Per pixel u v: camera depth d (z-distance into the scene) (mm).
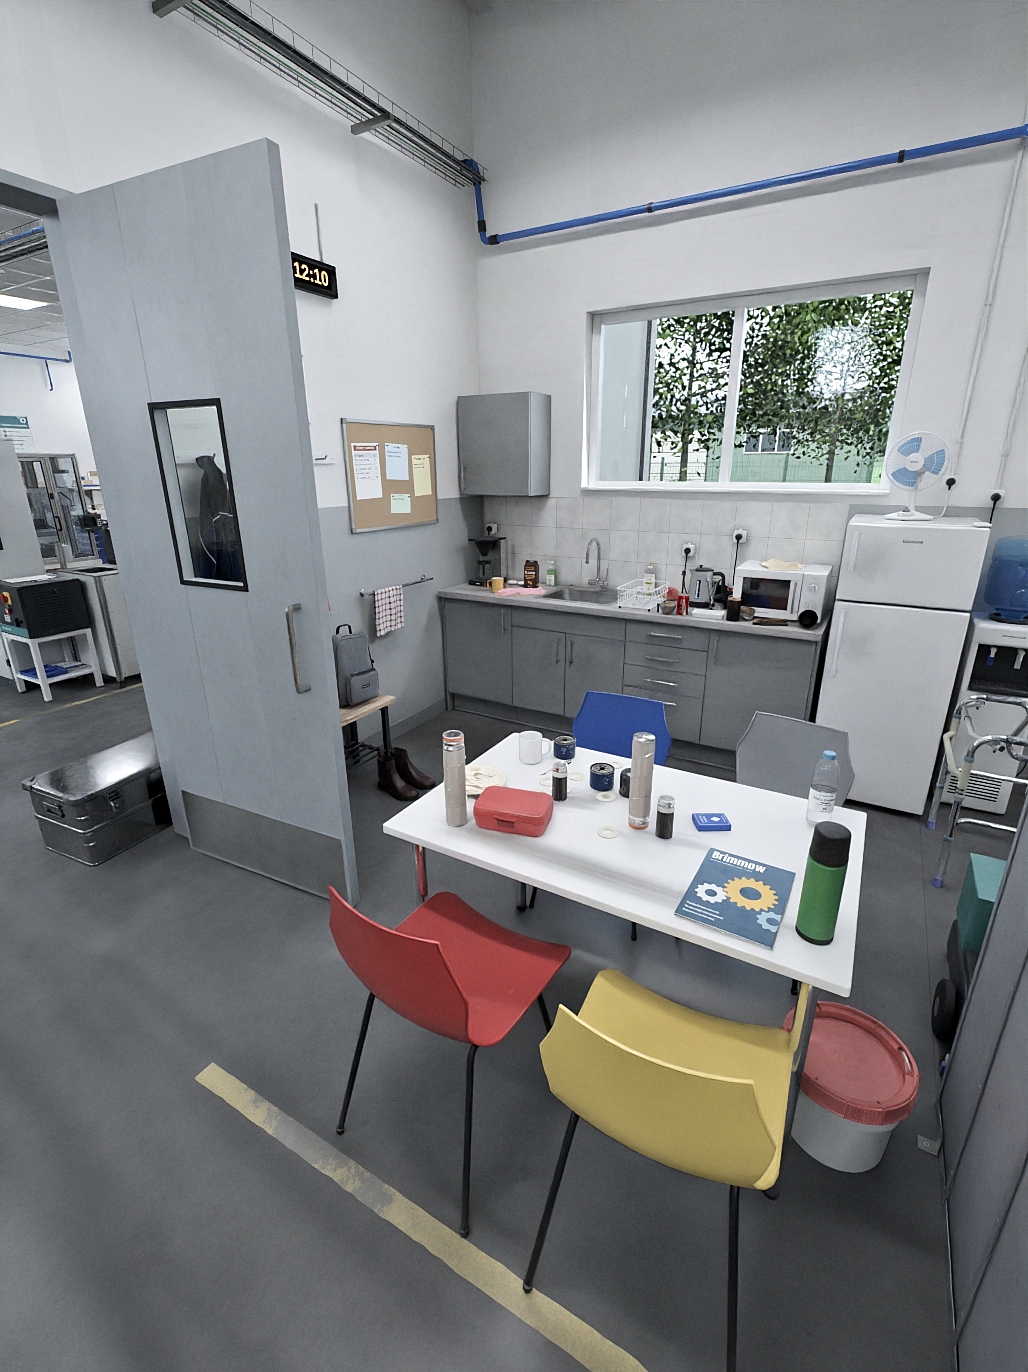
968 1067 1519
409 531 3940
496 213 3929
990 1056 1352
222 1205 1525
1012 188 2759
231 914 2515
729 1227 1168
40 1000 2113
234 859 2795
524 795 1785
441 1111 1744
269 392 1945
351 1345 1281
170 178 1869
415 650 4186
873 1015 2043
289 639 2145
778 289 3367
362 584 3655
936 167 2877
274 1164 1614
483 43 3682
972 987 1599
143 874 2764
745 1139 1016
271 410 1962
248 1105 1762
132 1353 1271
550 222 3784
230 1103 1768
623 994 1548
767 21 3023
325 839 2476
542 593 4132
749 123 3171
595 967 2242
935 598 2830
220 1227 1481
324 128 2952
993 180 2797
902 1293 1358
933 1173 1587
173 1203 1529
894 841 2984
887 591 2916
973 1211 1294
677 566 3995
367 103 2925
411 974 1322
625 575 4186
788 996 2117
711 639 3463
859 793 3241
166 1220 1495
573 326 3894
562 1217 1498
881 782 3172
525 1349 1274
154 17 2271
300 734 2357
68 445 11037
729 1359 1174
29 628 4610
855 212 3065
